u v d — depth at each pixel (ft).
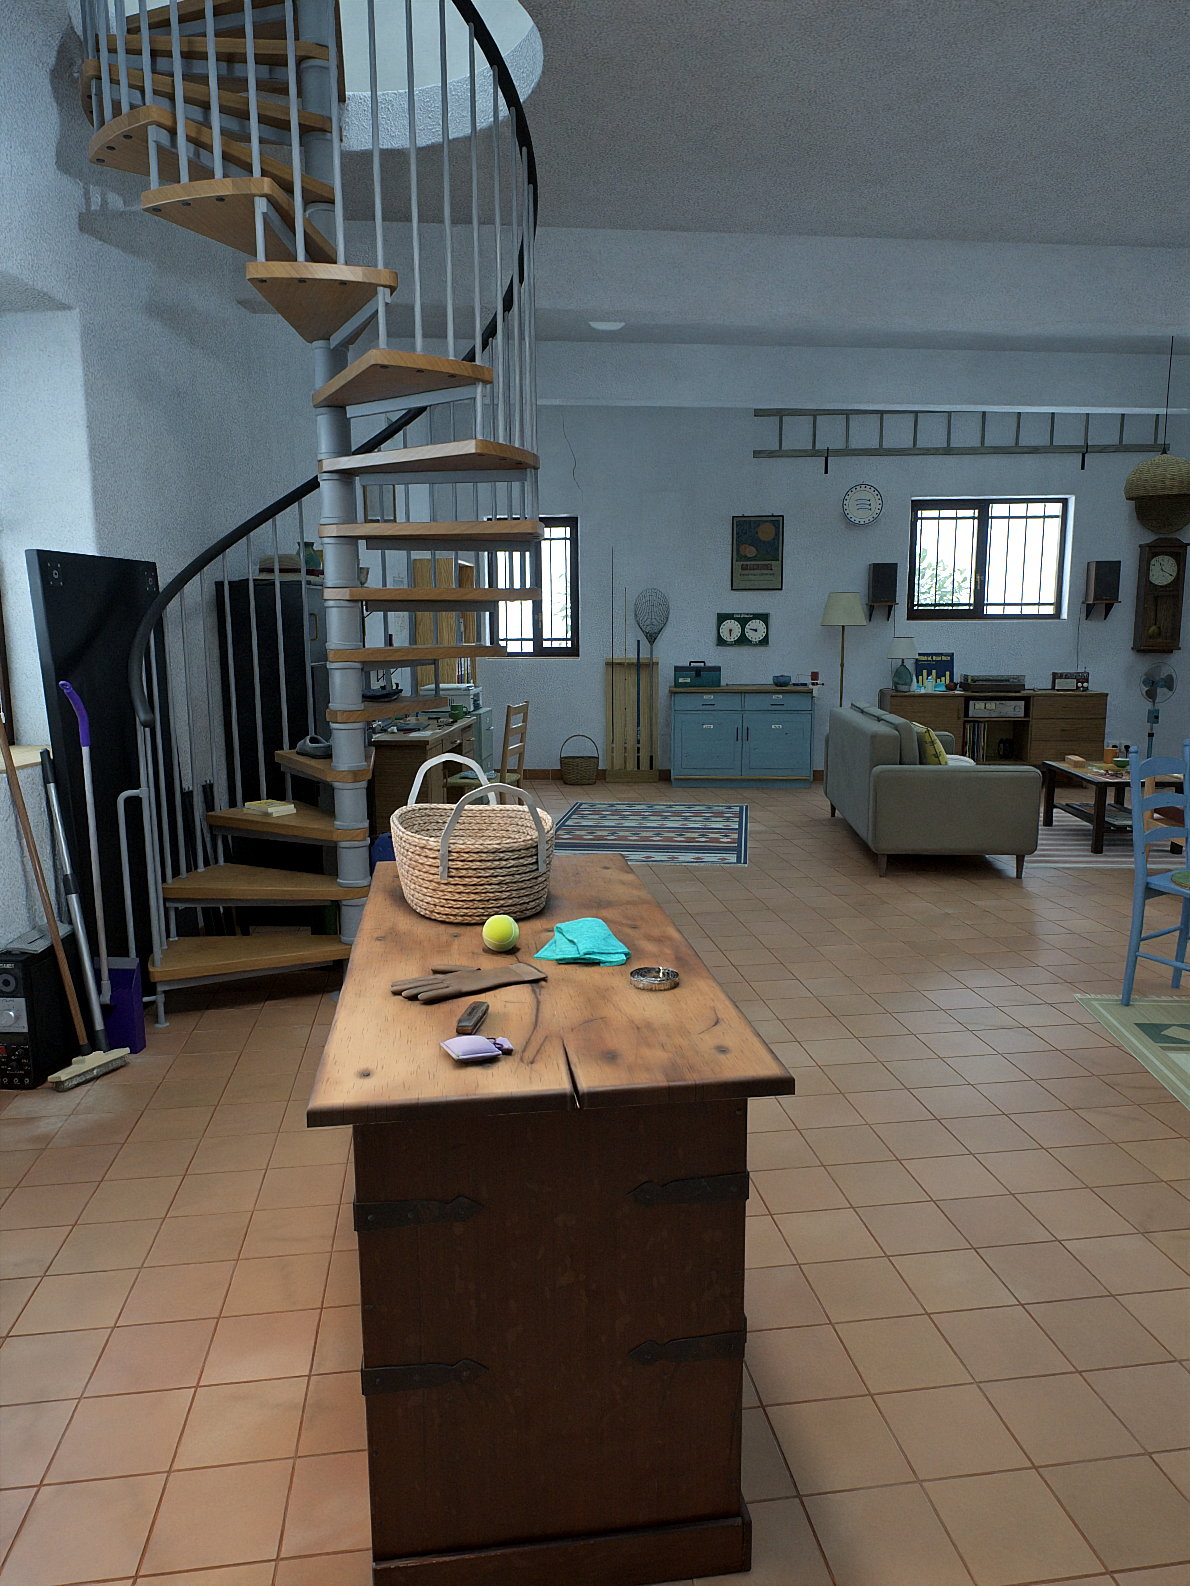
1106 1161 9.025
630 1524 5.069
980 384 24.365
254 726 15.711
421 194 15.195
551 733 30.798
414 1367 4.773
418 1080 4.604
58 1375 6.536
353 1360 6.651
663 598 29.758
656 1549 5.057
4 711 12.588
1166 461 21.304
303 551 14.269
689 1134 4.788
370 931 6.817
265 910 16.164
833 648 29.852
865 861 20.264
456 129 13.470
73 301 11.825
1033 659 29.522
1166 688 28.409
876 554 29.361
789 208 15.802
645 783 30.162
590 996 5.618
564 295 16.671
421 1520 4.913
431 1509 4.911
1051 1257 7.674
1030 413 28.496
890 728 19.298
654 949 6.403
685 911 16.866
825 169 14.441
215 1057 11.311
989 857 20.535
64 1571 5.182
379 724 19.439
